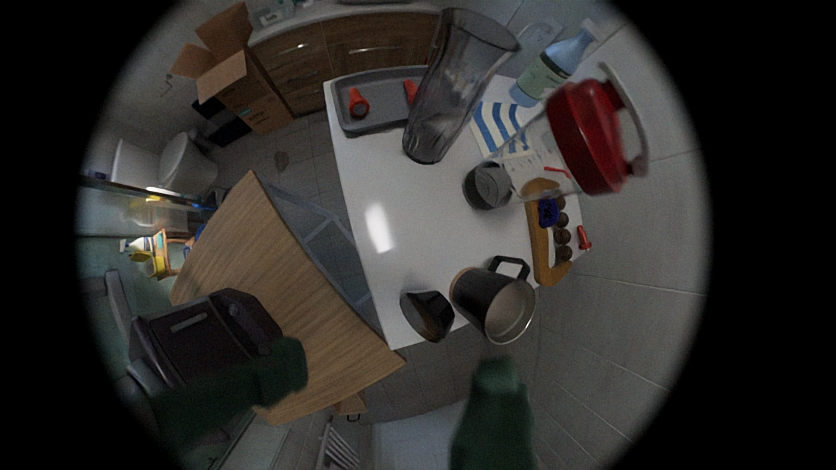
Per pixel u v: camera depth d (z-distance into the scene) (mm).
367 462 642
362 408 896
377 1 355
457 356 1135
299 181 1058
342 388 274
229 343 169
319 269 288
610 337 217
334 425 744
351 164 251
